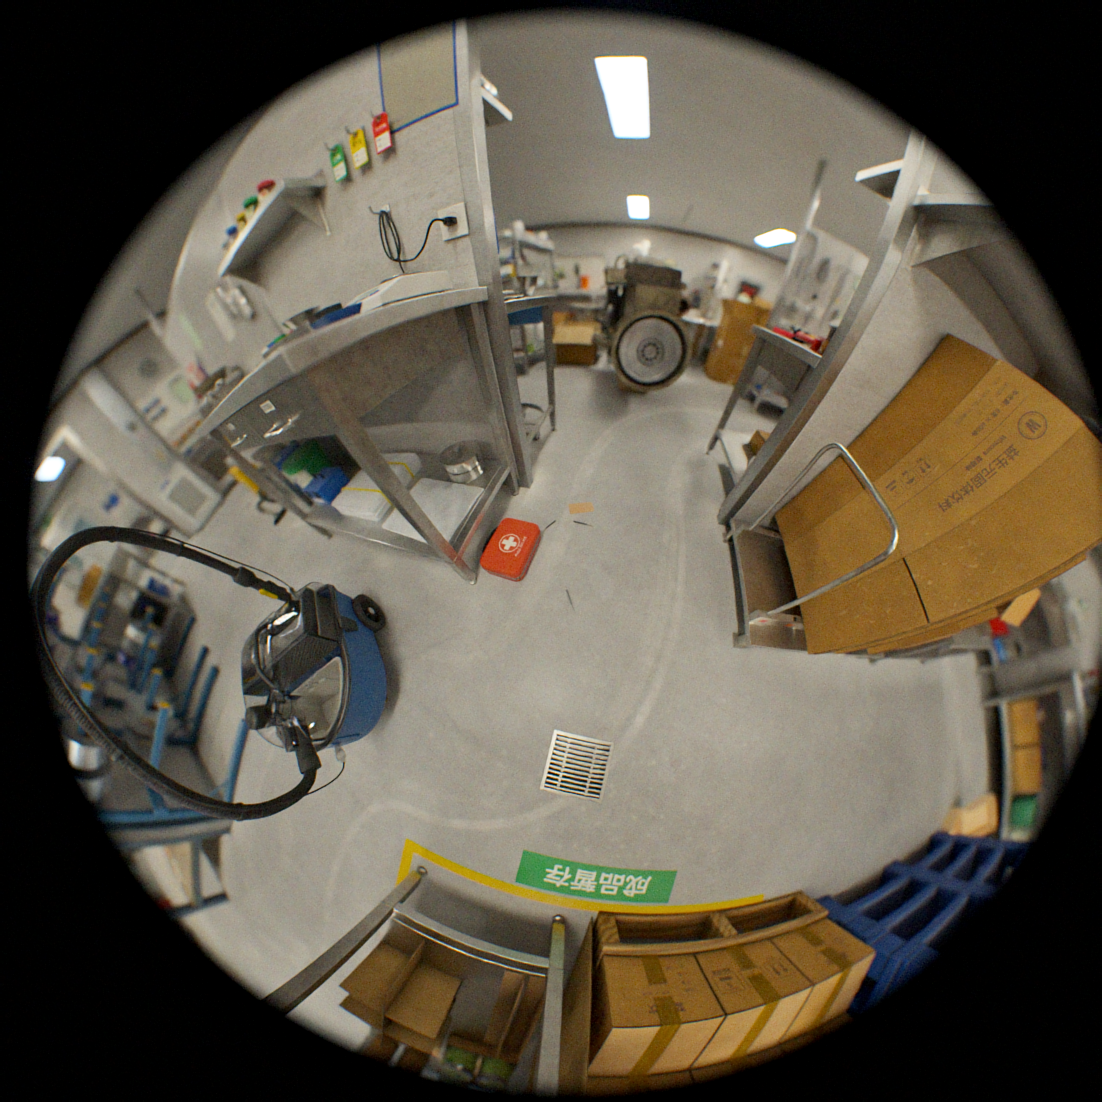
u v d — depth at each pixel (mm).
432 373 675
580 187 1295
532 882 350
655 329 1093
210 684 446
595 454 1308
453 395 753
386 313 238
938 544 218
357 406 307
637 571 908
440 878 325
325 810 367
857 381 345
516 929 244
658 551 957
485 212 257
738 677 678
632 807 485
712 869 340
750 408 1886
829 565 546
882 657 548
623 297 1376
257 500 1276
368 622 659
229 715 425
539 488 1153
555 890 337
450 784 507
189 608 606
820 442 543
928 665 530
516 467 1043
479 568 914
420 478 930
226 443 386
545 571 908
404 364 368
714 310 3339
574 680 699
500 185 1118
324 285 336
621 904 303
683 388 2002
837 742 489
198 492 1014
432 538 580
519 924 257
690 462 1294
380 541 748
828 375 379
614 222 2528
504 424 844
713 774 517
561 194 1481
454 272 384
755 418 1758
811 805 388
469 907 277
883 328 204
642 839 427
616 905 302
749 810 433
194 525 1020
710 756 550
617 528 1019
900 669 570
